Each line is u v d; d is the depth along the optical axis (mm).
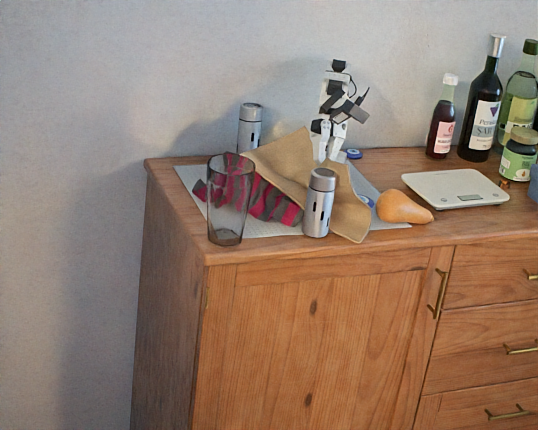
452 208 2185
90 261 2329
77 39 2075
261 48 2232
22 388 2423
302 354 2109
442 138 2381
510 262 2188
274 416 2162
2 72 2050
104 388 2508
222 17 2166
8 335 2341
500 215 2196
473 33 2406
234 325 2012
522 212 2222
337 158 2318
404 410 2284
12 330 2339
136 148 2238
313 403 2184
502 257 2172
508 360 2330
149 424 2388
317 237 2001
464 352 2265
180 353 2116
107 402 2531
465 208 2205
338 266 2026
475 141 2403
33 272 2289
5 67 2048
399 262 2077
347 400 2216
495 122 2398
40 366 2412
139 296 2387
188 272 2029
